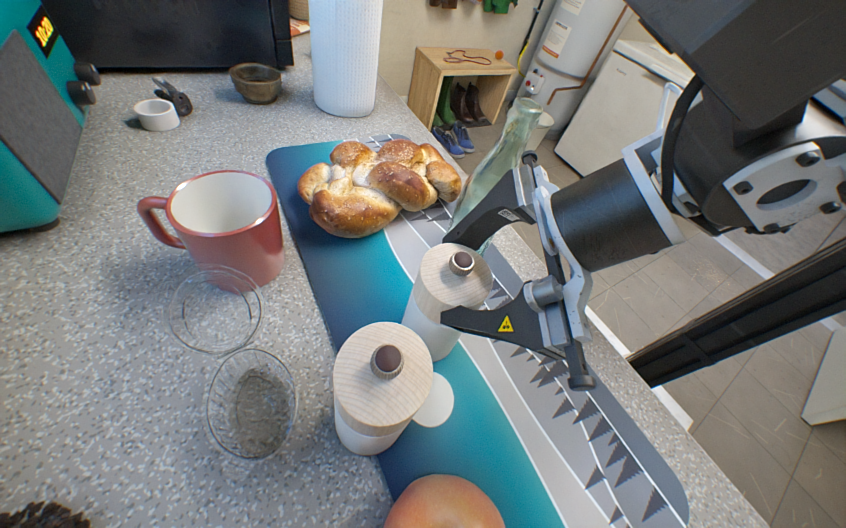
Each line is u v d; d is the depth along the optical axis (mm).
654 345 642
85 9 436
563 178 2310
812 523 1141
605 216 168
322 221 355
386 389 179
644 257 1921
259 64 545
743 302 484
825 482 1252
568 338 168
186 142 441
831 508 1191
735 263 2094
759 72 90
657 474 291
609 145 2098
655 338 1533
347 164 394
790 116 124
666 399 821
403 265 381
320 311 325
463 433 278
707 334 544
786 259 2268
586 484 273
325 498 233
